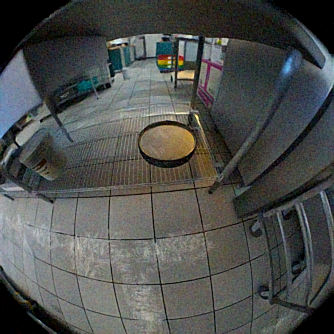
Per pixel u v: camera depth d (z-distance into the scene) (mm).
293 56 71
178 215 719
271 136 406
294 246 532
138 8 62
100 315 307
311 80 111
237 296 418
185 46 1885
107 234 634
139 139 583
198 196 785
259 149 504
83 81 1401
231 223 689
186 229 676
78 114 1361
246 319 280
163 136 607
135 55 3961
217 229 673
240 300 396
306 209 286
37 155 351
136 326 302
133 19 117
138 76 2197
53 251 495
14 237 396
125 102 1429
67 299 306
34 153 327
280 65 204
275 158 404
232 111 673
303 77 137
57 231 585
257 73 349
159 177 849
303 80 144
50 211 653
